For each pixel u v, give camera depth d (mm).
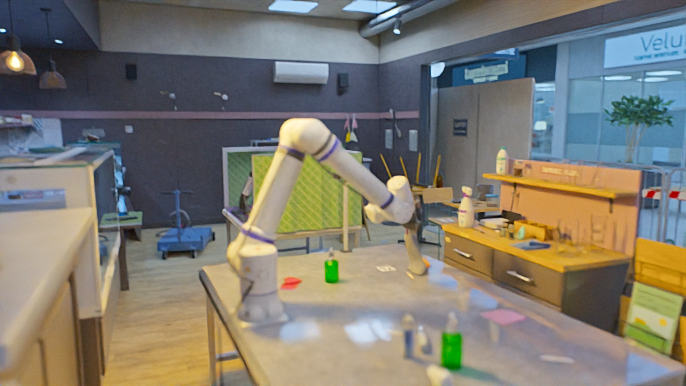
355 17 8117
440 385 1468
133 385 3014
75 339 2162
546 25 4987
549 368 1653
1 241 1553
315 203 4043
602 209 2598
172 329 3830
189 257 5899
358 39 8353
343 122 8448
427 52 7092
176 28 7288
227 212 4700
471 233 2956
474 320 2055
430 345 1825
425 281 2564
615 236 2535
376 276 2651
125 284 4721
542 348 1799
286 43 7913
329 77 8252
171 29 7265
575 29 4654
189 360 3327
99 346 2338
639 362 1695
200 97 7537
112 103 7106
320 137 2076
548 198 2945
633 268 2465
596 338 1883
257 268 1989
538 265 2440
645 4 4006
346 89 8390
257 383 1590
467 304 2237
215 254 6030
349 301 2279
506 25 5531
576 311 2358
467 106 8268
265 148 5195
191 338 3668
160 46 7240
